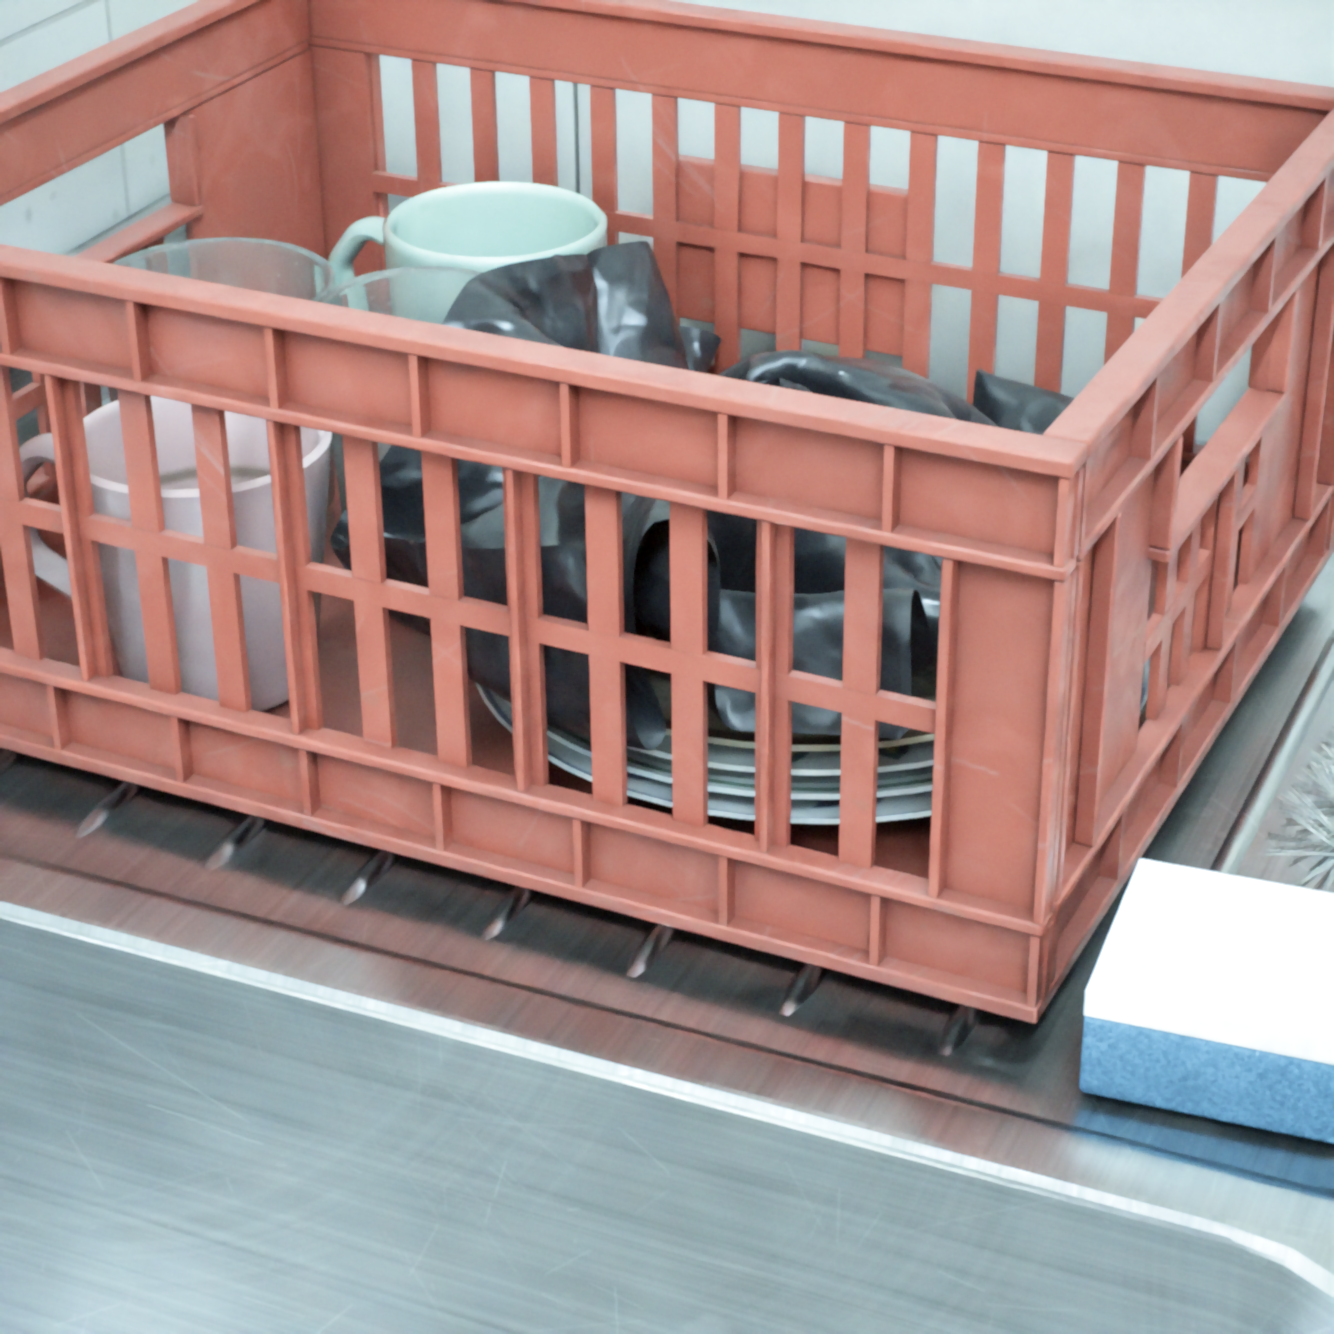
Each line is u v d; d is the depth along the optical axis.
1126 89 0.939
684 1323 0.774
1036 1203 0.710
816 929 0.781
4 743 0.881
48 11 1.053
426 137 1.067
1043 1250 0.715
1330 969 0.736
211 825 0.865
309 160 1.084
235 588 0.820
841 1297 0.748
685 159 1.028
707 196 1.029
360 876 0.835
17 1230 0.870
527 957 0.803
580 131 1.171
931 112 0.973
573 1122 0.761
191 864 0.846
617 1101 0.752
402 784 0.824
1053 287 0.982
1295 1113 0.724
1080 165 1.090
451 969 0.788
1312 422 0.925
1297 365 0.903
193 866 0.845
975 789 0.737
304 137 1.077
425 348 0.745
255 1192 0.821
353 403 0.771
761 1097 0.737
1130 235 0.961
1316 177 0.846
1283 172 0.848
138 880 0.839
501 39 1.035
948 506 0.704
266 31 1.040
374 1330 0.824
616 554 0.755
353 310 0.762
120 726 0.865
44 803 0.877
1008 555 0.697
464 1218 0.792
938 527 0.708
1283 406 0.897
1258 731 0.907
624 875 0.803
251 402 0.780
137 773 0.862
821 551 0.848
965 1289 0.730
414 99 1.062
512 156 1.189
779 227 1.019
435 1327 0.814
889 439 0.696
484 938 0.812
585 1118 0.759
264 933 0.804
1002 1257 0.721
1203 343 0.782
